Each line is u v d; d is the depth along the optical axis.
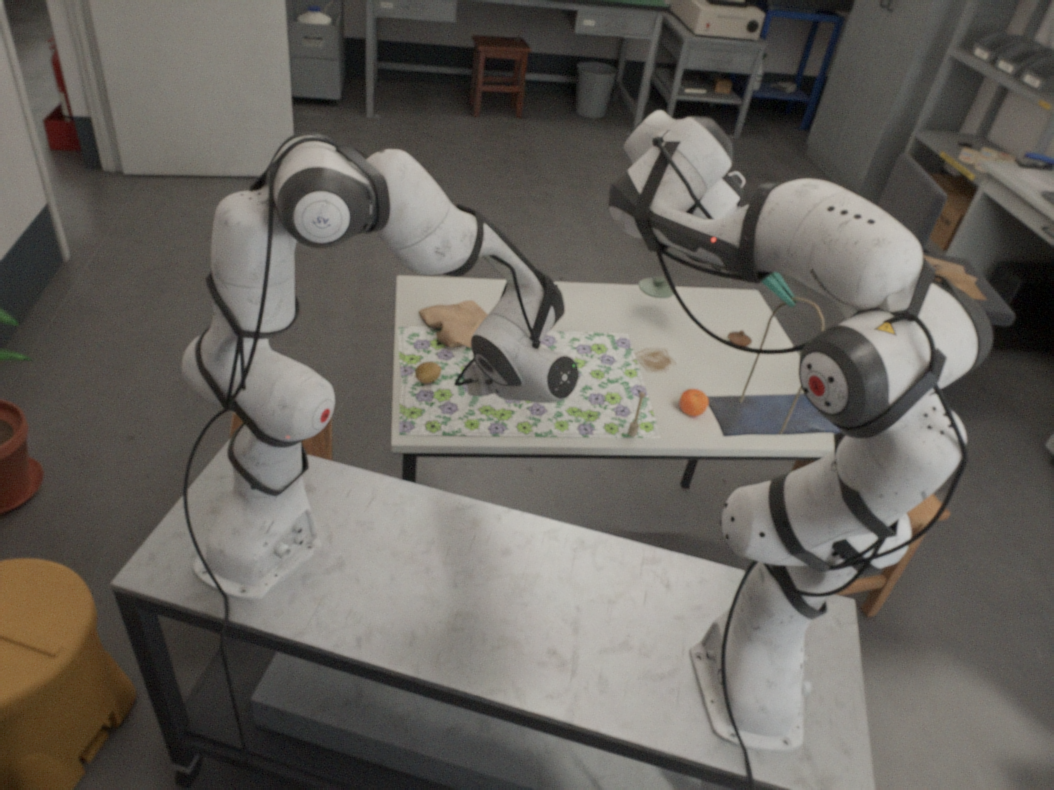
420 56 5.423
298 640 1.236
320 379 1.160
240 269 1.034
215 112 3.844
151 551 1.339
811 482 0.982
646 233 1.042
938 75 3.969
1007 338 3.463
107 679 1.708
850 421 0.817
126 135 3.834
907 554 2.098
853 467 0.894
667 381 1.816
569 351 1.865
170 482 2.393
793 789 1.131
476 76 5.132
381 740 1.514
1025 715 2.063
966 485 2.765
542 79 5.536
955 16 3.984
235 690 1.667
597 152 4.854
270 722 1.587
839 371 0.794
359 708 1.560
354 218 0.989
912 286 0.823
